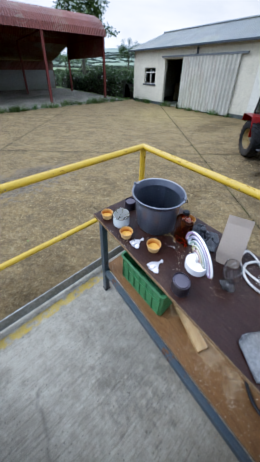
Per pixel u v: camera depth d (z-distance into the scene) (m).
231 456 0.915
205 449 0.932
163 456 0.914
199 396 0.921
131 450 0.928
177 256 0.984
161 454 0.919
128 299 1.308
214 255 0.991
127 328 1.365
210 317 0.742
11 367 1.184
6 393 1.089
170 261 0.959
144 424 0.996
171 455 0.917
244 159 5.439
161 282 0.864
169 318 1.199
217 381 0.958
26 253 1.229
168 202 1.247
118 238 1.087
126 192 3.947
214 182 4.317
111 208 1.322
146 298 1.267
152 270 0.905
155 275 0.893
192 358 1.034
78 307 1.484
